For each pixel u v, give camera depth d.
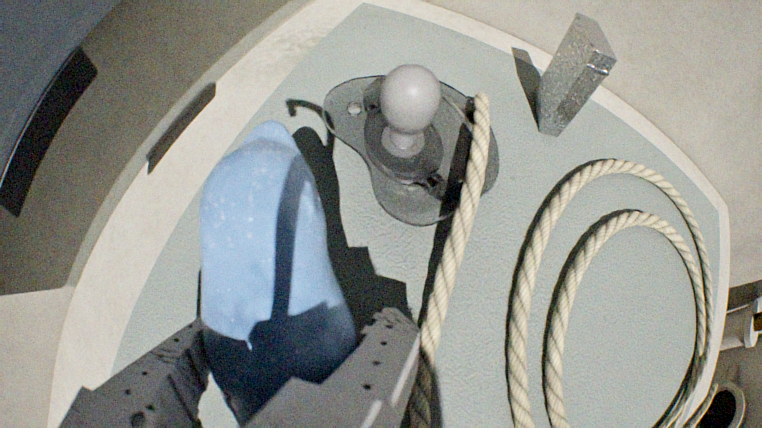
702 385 0.092
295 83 0.160
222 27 0.145
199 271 0.121
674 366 0.103
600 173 0.140
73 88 0.053
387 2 0.194
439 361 0.112
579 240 0.132
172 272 0.120
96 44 0.081
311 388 0.051
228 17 0.144
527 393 0.102
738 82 0.074
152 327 0.110
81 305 0.108
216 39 0.146
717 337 0.105
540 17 0.166
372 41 0.174
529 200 0.139
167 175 0.139
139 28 0.099
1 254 0.050
